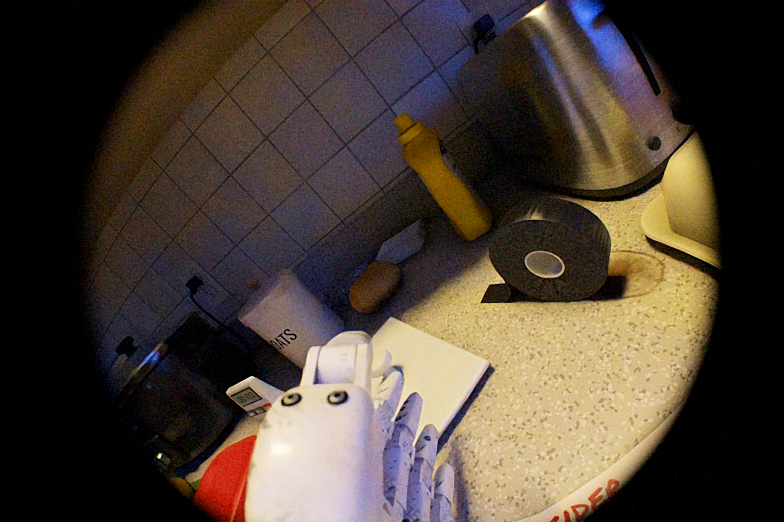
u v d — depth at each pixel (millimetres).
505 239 206
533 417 166
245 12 380
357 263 610
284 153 537
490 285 292
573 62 201
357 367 62
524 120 290
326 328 421
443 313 311
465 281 330
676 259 172
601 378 155
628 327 166
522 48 221
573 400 157
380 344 324
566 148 261
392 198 559
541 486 132
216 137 517
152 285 633
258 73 479
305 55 473
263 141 527
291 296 398
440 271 388
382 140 536
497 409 186
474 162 539
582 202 293
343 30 460
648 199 229
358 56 478
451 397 205
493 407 189
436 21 460
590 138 233
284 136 525
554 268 210
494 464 158
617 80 200
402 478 112
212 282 630
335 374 62
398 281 420
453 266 375
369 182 566
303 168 549
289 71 481
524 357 204
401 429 138
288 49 467
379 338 335
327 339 418
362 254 602
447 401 204
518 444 159
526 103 266
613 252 217
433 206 569
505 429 171
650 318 159
